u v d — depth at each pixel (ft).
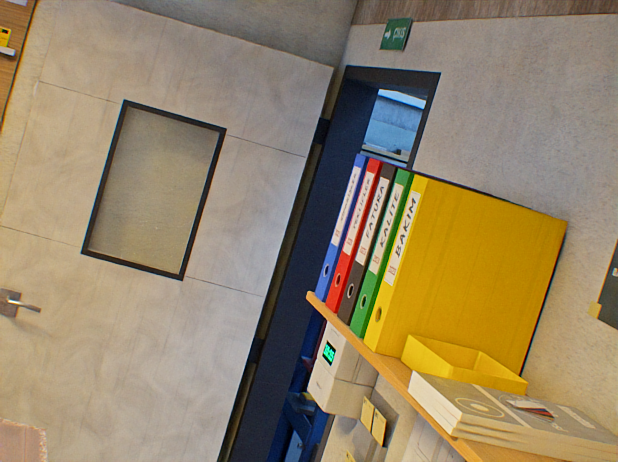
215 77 12.216
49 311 12.298
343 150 12.652
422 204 6.383
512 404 5.418
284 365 12.923
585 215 6.465
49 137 12.012
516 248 6.555
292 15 12.773
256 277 12.631
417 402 5.592
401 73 10.587
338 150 12.640
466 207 6.444
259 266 12.617
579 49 7.078
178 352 12.612
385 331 6.462
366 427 8.888
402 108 24.482
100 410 12.564
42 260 12.201
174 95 12.171
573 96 7.001
